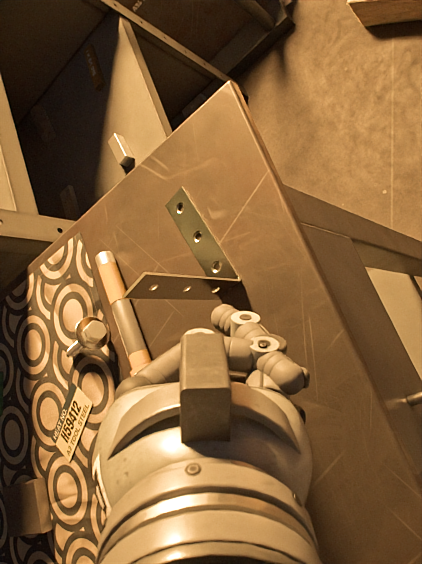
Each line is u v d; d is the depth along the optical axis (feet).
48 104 3.777
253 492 0.380
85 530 1.461
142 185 1.374
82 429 1.488
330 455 0.992
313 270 1.032
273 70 4.426
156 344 1.313
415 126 3.626
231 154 1.181
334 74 4.050
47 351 1.625
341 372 0.984
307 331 1.035
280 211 1.089
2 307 1.817
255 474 0.397
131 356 1.283
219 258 1.182
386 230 2.336
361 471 0.951
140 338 1.307
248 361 0.656
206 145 1.232
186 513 0.353
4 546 1.735
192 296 1.072
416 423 1.292
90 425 1.468
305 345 1.037
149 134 3.058
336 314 0.998
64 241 1.595
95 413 1.456
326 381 1.003
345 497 0.969
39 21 3.246
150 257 1.342
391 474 0.915
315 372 1.020
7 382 1.772
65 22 3.319
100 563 0.379
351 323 1.284
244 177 1.154
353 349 0.973
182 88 4.312
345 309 1.300
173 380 0.603
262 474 0.401
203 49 4.546
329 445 0.994
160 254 1.318
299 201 1.564
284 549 0.341
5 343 1.793
